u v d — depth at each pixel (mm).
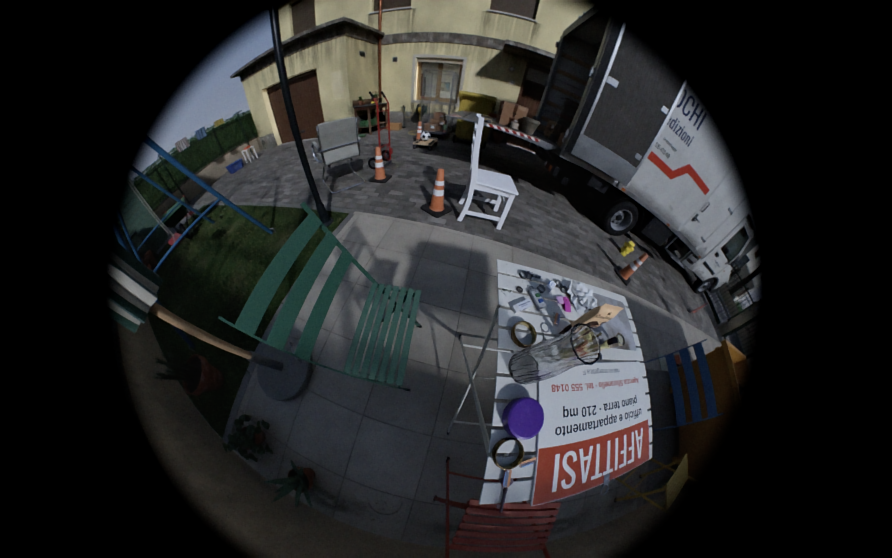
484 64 2635
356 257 1418
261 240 1463
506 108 1626
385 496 600
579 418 309
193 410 501
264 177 2420
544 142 1647
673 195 1152
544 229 1922
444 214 1815
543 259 1623
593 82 757
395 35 2127
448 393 952
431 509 578
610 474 211
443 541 457
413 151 2998
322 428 758
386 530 477
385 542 408
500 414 327
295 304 418
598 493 529
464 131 3367
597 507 464
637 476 512
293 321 407
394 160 2652
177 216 1104
